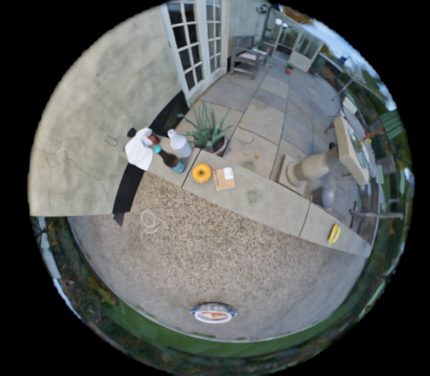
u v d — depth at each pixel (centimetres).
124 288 81.4
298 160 118.1
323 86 163.2
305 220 55.2
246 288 89.3
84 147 28.0
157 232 97.7
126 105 45.1
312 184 114.3
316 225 54.3
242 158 117.6
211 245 96.8
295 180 99.2
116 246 92.9
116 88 27.6
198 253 95.6
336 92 171.8
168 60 43.4
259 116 125.8
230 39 62.4
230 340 63.1
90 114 21.5
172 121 109.7
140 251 94.0
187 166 58.9
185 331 69.6
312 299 77.8
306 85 149.7
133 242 95.1
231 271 92.9
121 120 49.0
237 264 94.0
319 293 78.8
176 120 115.5
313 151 120.5
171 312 79.6
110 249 91.5
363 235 78.1
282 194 57.1
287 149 119.8
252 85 136.6
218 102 128.8
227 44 71.1
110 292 69.2
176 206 101.3
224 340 62.6
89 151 33.3
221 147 95.3
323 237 52.9
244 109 127.2
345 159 29.8
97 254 87.3
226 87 134.5
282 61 173.3
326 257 90.8
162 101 76.6
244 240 97.4
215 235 98.1
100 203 54.7
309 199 111.9
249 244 96.9
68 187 20.8
